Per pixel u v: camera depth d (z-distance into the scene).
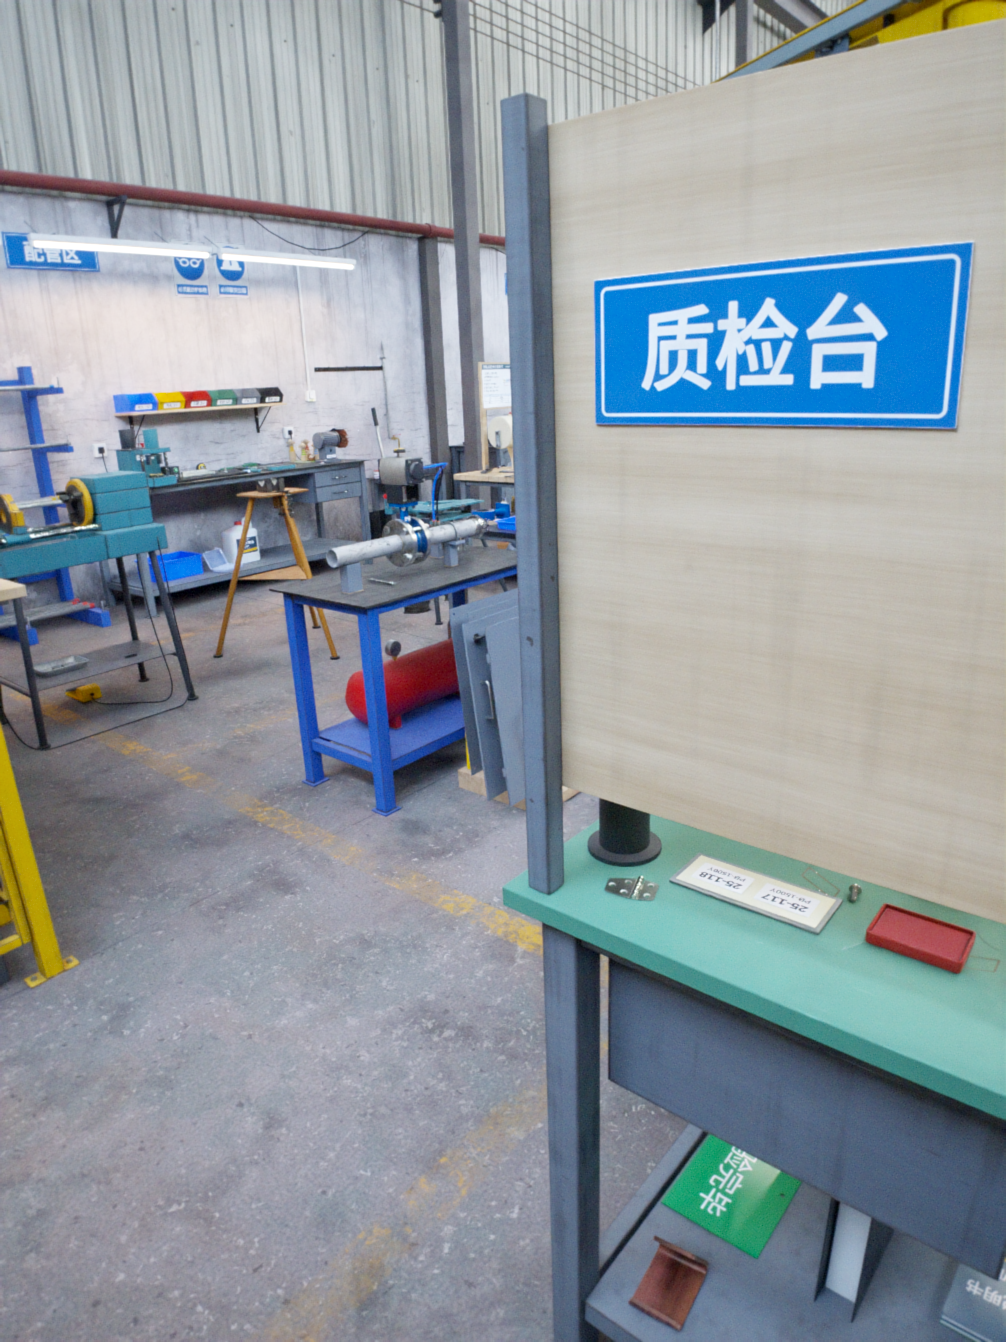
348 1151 1.605
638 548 0.765
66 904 2.438
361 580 2.834
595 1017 1.004
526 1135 1.630
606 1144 1.602
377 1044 1.879
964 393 0.565
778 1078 0.883
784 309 0.623
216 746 3.525
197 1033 1.923
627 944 0.845
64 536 3.906
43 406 5.485
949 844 0.656
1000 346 0.543
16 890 2.023
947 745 0.637
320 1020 1.957
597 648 0.825
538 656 0.836
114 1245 1.418
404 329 7.750
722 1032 0.915
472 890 2.453
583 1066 1.004
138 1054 1.861
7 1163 1.580
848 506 0.637
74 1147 1.619
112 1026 1.949
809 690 0.698
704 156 0.630
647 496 0.745
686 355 0.682
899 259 0.564
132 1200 1.505
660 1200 1.287
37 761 3.435
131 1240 1.427
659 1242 1.140
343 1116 1.687
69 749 3.545
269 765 3.327
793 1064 0.866
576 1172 1.052
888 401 0.595
